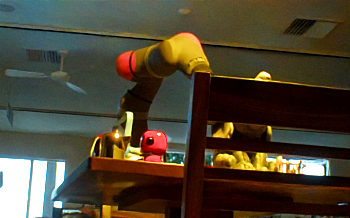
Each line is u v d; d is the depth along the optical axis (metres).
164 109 9.084
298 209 1.262
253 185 1.492
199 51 2.295
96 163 1.372
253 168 1.595
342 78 7.319
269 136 1.687
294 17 5.618
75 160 11.119
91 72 7.493
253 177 1.253
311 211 1.269
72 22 5.971
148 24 5.948
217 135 1.702
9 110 8.191
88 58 6.992
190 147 1.234
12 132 11.073
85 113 9.443
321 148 1.286
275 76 7.353
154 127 10.265
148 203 1.704
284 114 1.266
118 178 1.468
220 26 5.923
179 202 1.645
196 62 2.255
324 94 1.289
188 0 5.380
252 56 6.707
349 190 1.535
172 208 1.767
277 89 1.267
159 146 1.626
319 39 6.138
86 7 5.611
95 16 5.806
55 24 6.037
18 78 7.857
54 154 11.089
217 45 6.312
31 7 5.654
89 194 1.826
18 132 11.088
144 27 6.026
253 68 7.099
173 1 5.413
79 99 8.733
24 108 9.324
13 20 5.975
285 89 1.270
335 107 1.295
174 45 2.294
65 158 11.101
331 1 5.271
